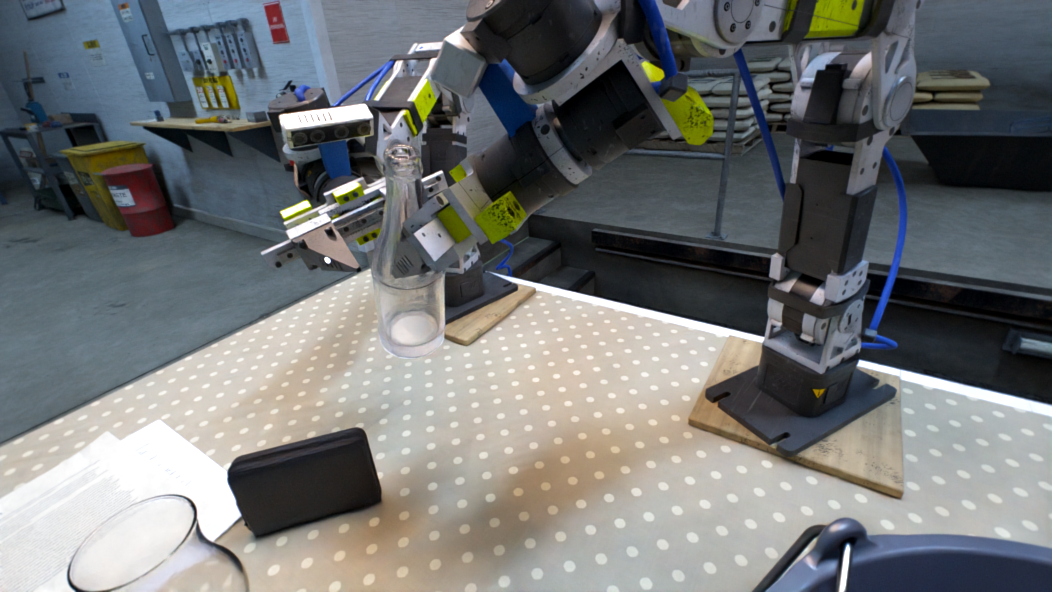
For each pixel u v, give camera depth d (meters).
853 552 0.223
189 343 2.376
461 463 0.582
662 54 0.260
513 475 0.561
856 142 0.430
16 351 2.419
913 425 0.588
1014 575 0.218
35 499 0.575
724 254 3.045
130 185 3.801
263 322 0.934
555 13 0.244
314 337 0.871
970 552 0.221
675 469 0.553
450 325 0.851
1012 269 2.491
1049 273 2.428
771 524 0.484
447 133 0.801
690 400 0.655
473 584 0.450
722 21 0.282
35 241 4.065
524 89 0.283
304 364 0.795
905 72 0.406
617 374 0.716
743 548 0.463
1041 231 2.889
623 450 0.583
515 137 0.319
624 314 0.870
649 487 0.533
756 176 4.373
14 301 2.976
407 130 0.669
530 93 0.276
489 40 0.251
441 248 0.290
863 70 0.404
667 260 3.324
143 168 3.843
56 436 0.676
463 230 0.303
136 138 4.352
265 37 2.761
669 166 4.920
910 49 0.397
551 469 0.565
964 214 3.214
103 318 2.685
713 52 0.301
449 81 0.273
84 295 2.986
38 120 4.763
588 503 0.520
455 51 0.263
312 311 0.961
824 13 0.331
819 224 0.489
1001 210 3.234
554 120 0.320
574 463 0.570
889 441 0.552
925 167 4.270
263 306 2.685
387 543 0.493
